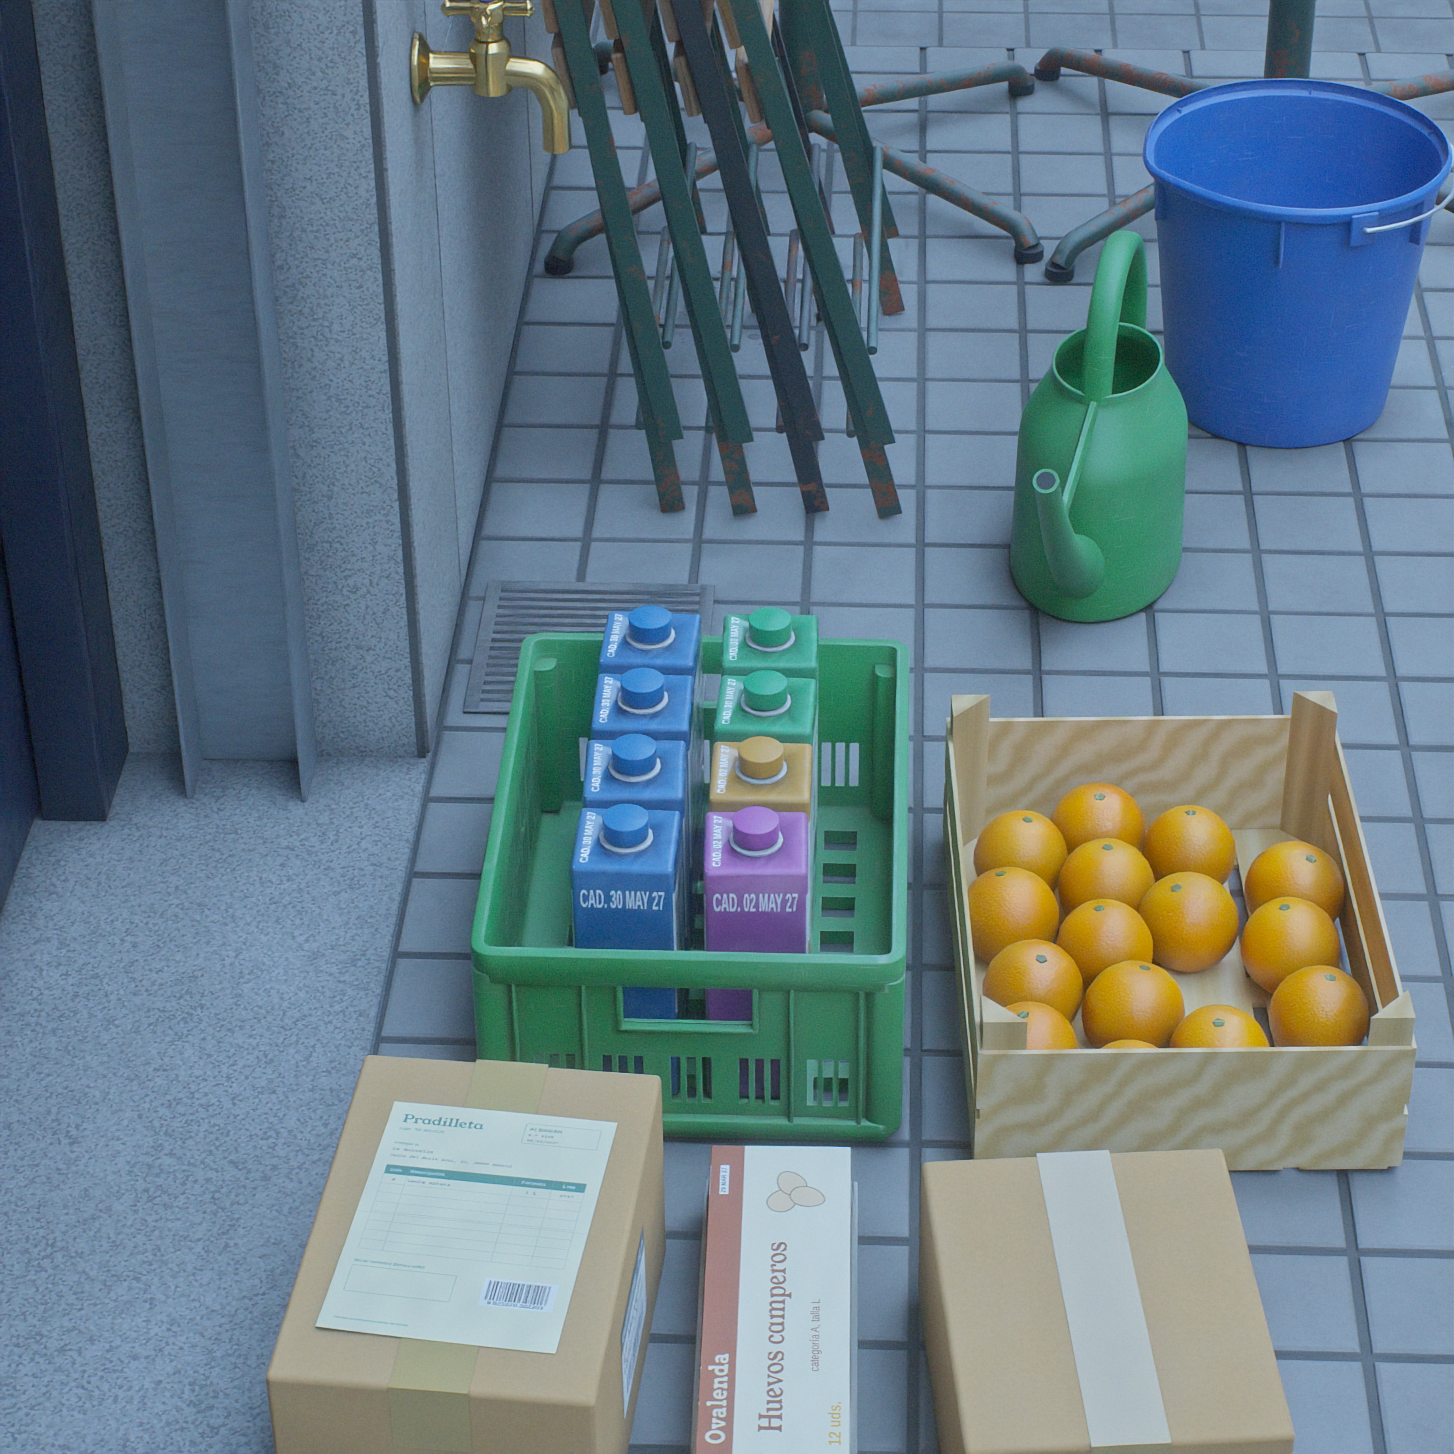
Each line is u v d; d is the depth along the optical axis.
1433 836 2.793
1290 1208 2.442
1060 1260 2.230
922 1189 2.308
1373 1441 2.267
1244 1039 2.481
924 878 2.757
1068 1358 2.160
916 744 2.908
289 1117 2.530
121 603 2.818
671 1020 2.447
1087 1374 2.148
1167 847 2.678
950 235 3.650
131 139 2.573
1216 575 3.110
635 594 3.087
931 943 2.688
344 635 2.826
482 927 2.434
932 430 3.324
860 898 2.714
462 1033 2.606
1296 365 3.221
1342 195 3.361
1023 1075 2.415
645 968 2.409
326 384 2.693
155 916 2.723
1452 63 3.991
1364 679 2.979
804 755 2.517
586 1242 2.191
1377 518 3.186
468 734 2.920
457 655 3.018
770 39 3.111
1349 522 3.181
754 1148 2.394
